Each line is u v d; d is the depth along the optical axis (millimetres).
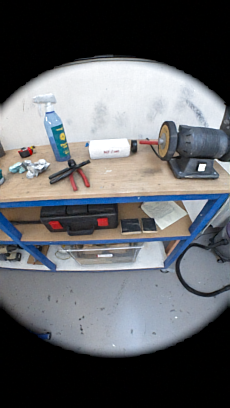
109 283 1155
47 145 697
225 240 1065
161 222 722
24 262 1102
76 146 663
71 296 1084
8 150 701
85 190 428
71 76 510
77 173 496
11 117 615
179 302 1020
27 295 1074
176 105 613
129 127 701
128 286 1133
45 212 592
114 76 522
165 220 730
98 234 685
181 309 981
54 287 1132
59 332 889
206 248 1190
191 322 901
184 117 656
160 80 530
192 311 960
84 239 668
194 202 1174
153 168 503
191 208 1237
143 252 1149
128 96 588
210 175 437
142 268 1063
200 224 591
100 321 955
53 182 445
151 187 429
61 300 1060
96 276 1199
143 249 1168
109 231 695
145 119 670
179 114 646
